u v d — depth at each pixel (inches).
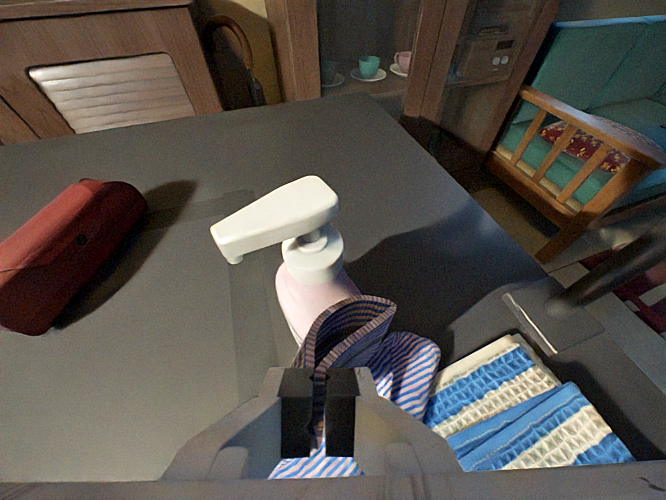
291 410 2.70
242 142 17.17
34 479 6.60
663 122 52.52
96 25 20.71
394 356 7.96
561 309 8.57
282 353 8.68
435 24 28.29
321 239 4.89
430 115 37.10
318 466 6.02
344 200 13.53
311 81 28.39
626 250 6.54
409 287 10.28
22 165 15.56
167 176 14.83
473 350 8.74
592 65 45.87
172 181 14.53
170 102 26.51
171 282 10.40
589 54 43.72
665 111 55.75
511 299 9.48
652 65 51.12
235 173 15.00
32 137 24.56
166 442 7.14
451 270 10.79
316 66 27.45
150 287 10.25
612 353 8.66
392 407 2.53
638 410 7.60
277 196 4.03
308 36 25.23
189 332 9.11
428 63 31.31
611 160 38.20
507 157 51.58
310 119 19.23
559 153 41.49
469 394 7.54
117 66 23.15
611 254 49.49
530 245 51.17
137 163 15.65
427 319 9.44
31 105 22.86
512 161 49.50
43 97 22.76
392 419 2.35
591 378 8.17
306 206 3.88
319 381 3.28
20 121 23.39
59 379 8.12
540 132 44.90
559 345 8.38
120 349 8.73
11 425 7.33
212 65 29.46
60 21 19.87
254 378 8.18
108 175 14.90
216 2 31.75
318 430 2.90
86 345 8.80
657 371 36.42
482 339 8.98
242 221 3.69
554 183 45.47
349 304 4.95
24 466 6.76
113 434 7.24
